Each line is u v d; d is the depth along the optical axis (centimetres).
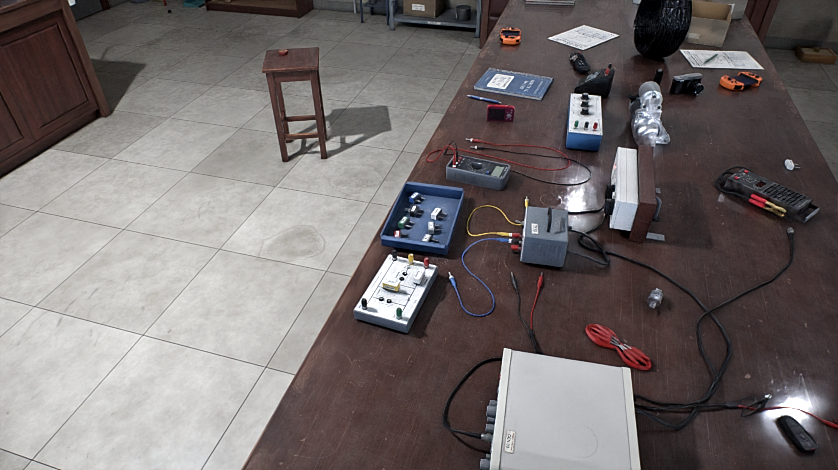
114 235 290.9
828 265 135.0
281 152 343.1
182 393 212.6
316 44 514.3
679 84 210.6
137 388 214.6
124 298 253.8
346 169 340.0
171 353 228.2
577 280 132.0
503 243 143.2
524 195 160.3
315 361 113.9
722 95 212.3
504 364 100.3
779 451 96.9
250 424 201.8
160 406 208.1
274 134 376.7
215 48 509.7
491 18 480.0
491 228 148.3
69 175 338.6
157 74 462.8
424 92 427.4
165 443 196.0
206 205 311.5
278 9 576.2
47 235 291.6
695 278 132.0
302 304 249.6
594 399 94.4
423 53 492.8
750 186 155.2
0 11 313.2
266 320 242.1
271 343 231.9
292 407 105.3
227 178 333.5
